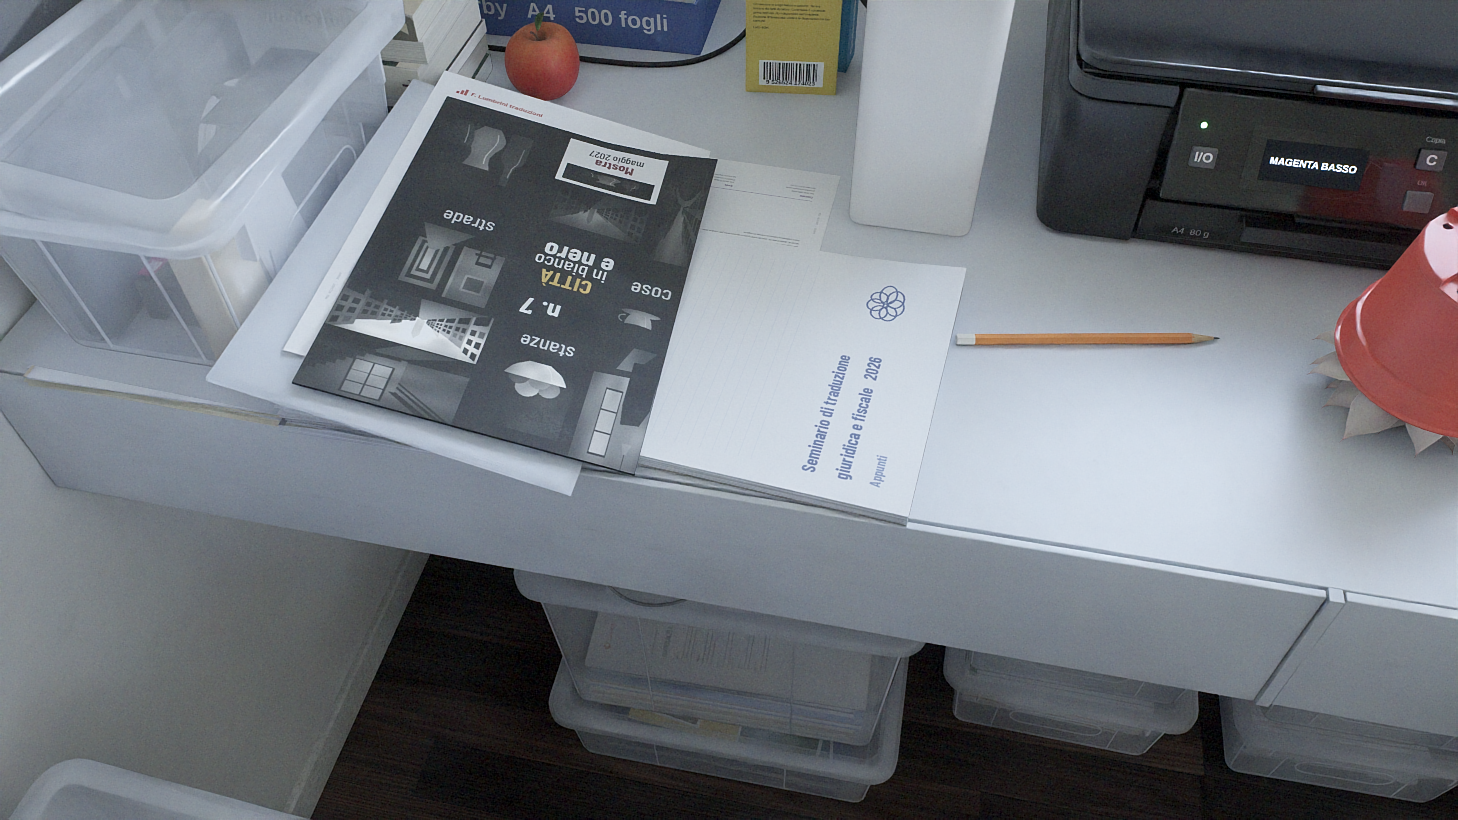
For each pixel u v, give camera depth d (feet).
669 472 2.304
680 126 3.067
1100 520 2.218
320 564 4.229
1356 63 2.381
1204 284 2.648
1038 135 3.026
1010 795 4.425
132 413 2.486
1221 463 2.306
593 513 2.399
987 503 2.247
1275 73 2.359
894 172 2.655
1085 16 2.510
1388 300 2.172
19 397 2.534
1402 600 2.100
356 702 4.641
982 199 2.856
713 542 2.386
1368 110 2.366
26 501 2.725
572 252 2.581
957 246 2.742
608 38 3.302
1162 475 2.288
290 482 2.560
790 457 2.280
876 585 2.378
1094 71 2.442
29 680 2.826
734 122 3.076
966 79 2.436
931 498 2.256
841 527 2.254
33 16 2.444
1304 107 2.386
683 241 2.667
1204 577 2.134
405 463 2.408
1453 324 2.048
